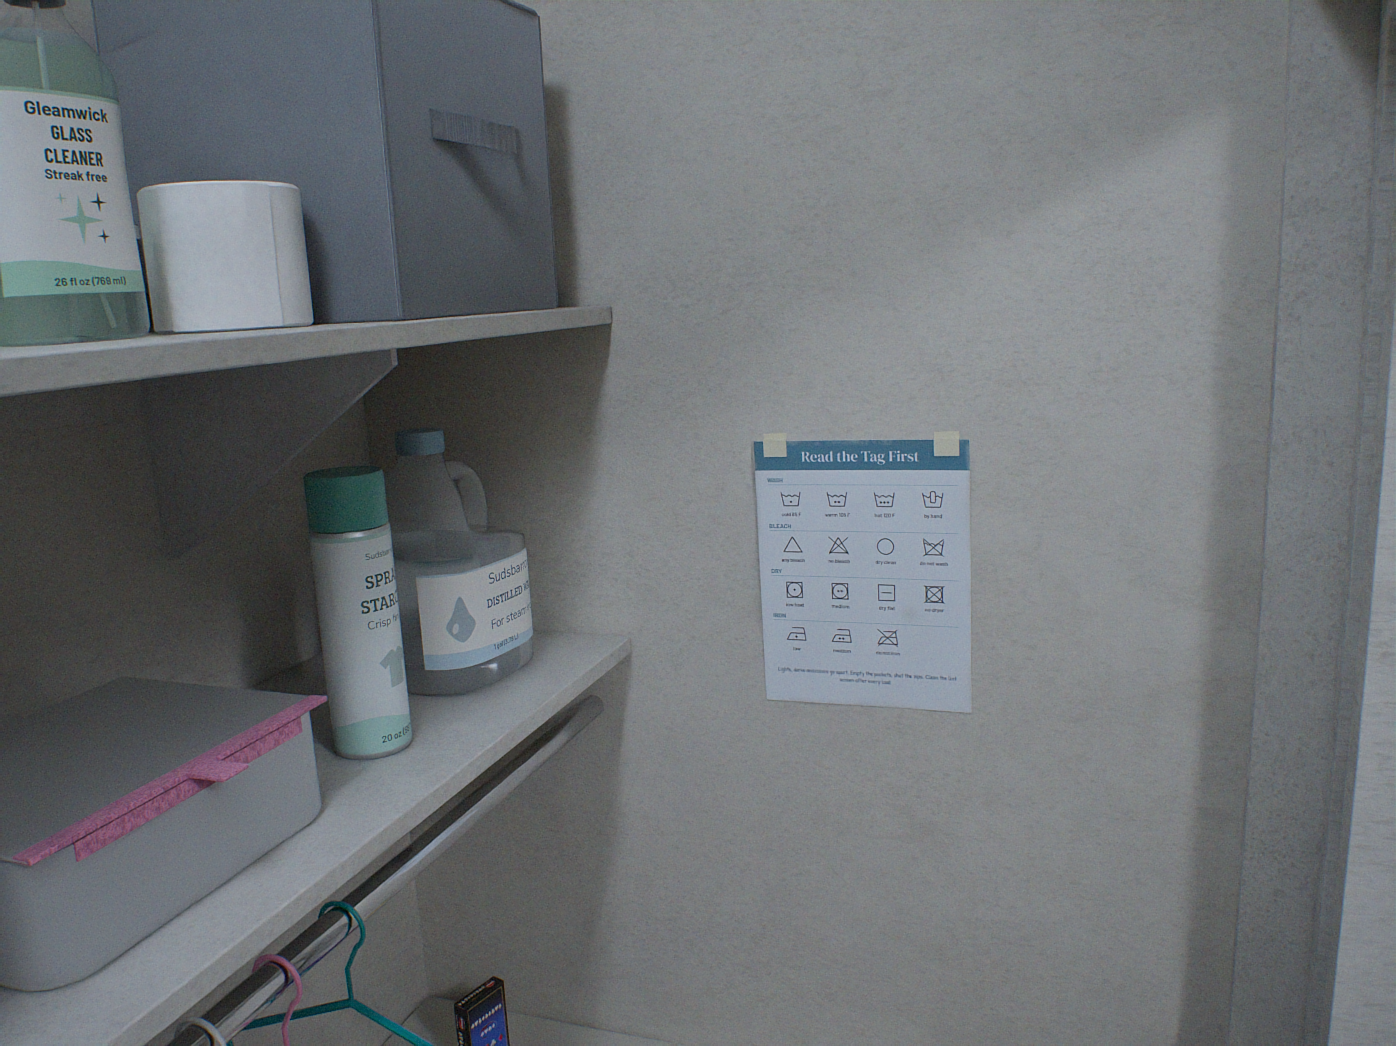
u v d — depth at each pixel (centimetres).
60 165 66.6
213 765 72.3
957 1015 122.4
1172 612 106.2
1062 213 102.0
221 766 72.1
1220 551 103.7
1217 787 108.2
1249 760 105.4
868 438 112.3
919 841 119.6
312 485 90.3
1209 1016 113.2
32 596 90.0
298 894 73.6
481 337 93.6
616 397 120.3
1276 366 97.1
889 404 110.9
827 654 118.4
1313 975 103.6
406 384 128.4
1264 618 101.7
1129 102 98.3
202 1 86.1
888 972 124.1
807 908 125.7
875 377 110.8
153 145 90.4
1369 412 92.2
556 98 115.5
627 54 112.1
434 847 96.0
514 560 112.7
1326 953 102.5
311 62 84.1
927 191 105.5
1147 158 98.8
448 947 144.1
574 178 116.6
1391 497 86.2
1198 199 98.1
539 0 113.8
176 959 66.4
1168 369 101.9
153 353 60.9
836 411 112.8
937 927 121.0
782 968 128.4
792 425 114.6
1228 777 107.7
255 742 77.1
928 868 119.9
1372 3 89.1
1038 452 107.2
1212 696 106.6
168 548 100.2
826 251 109.8
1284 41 93.4
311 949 81.0
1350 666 96.8
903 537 113.1
